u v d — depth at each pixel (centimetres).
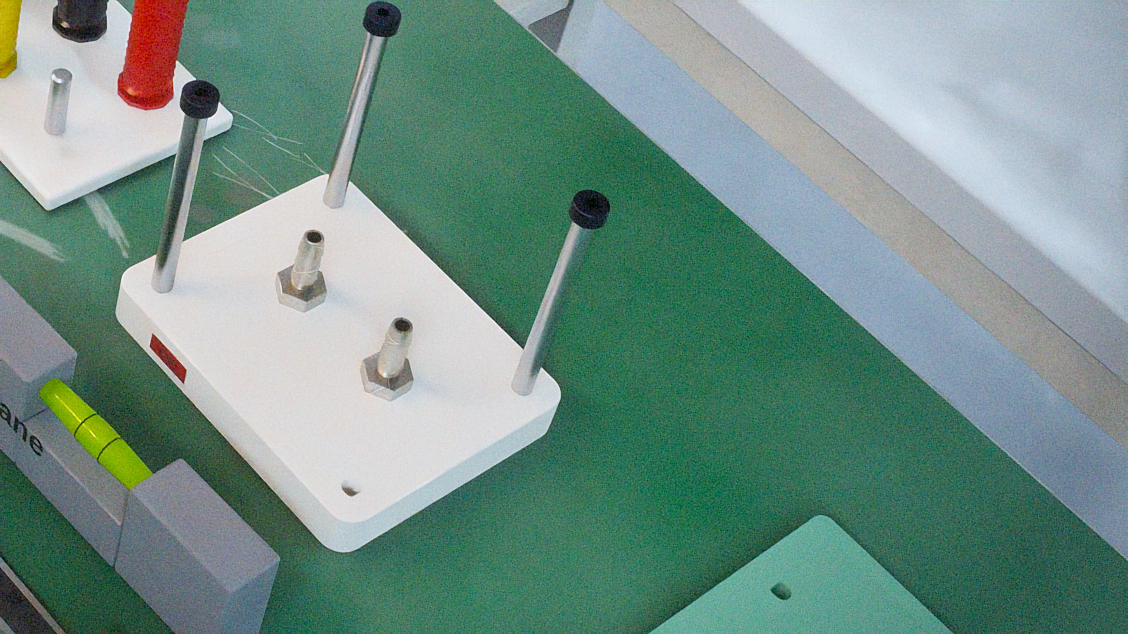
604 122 97.6
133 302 83.4
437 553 80.3
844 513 85.1
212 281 84.7
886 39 105.2
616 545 82.1
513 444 83.4
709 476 85.1
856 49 104.3
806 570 81.9
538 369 82.8
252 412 80.8
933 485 86.9
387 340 81.1
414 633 77.8
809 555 82.4
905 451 87.8
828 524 83.6
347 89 96.0
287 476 79.7
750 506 84.5
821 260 211.1
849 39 104.7
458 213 92.1
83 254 86.8
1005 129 102.4
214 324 83.2
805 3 105.9
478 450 81.5
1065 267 97.0
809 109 104.5
